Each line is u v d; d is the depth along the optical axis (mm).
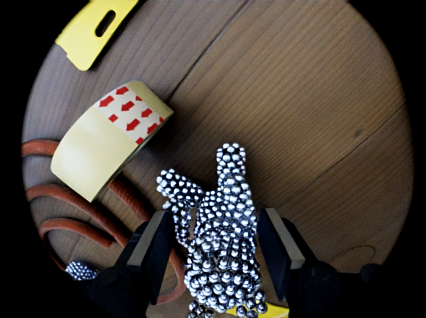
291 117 98
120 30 80
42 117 103
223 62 87
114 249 166
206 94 94
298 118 98
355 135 101
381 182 116
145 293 54
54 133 108
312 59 84
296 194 123
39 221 159
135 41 83
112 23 76
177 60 87
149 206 134
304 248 65
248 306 63
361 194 122
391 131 98
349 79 87
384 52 78
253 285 69
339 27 76
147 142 101
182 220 92
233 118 100
